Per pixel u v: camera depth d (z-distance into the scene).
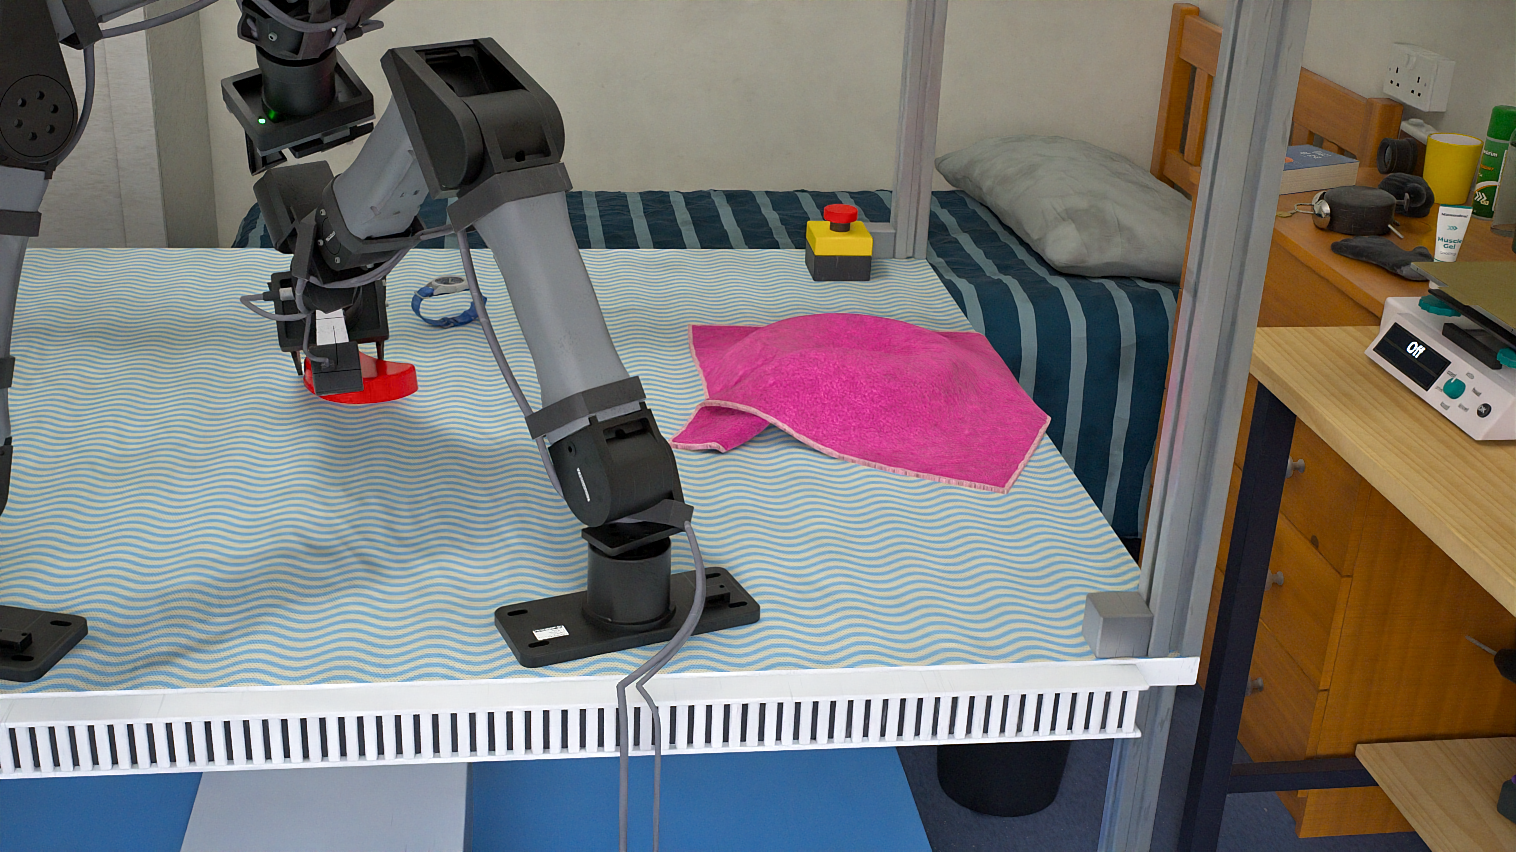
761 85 3.726
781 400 1.570
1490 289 1.899
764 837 2.067
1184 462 1.184
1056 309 2.954
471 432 1.566
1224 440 1.181
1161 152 3.847
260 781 1.866
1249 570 2.187
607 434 1.214
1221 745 2.295
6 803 2.066
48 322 1.778
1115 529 3.051
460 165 1.212
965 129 3.831
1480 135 2.716
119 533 1.358
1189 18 3.696
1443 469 1.750
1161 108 3.839
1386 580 2.320
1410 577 2.324
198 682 1.166
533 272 1.212
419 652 1.213
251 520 1.388
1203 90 3.646
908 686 1.204
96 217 3.071
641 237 3.248
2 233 1.123
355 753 1.161
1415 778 2.306
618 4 3.613
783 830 2.081
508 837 2.046
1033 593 1.330
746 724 1.194
